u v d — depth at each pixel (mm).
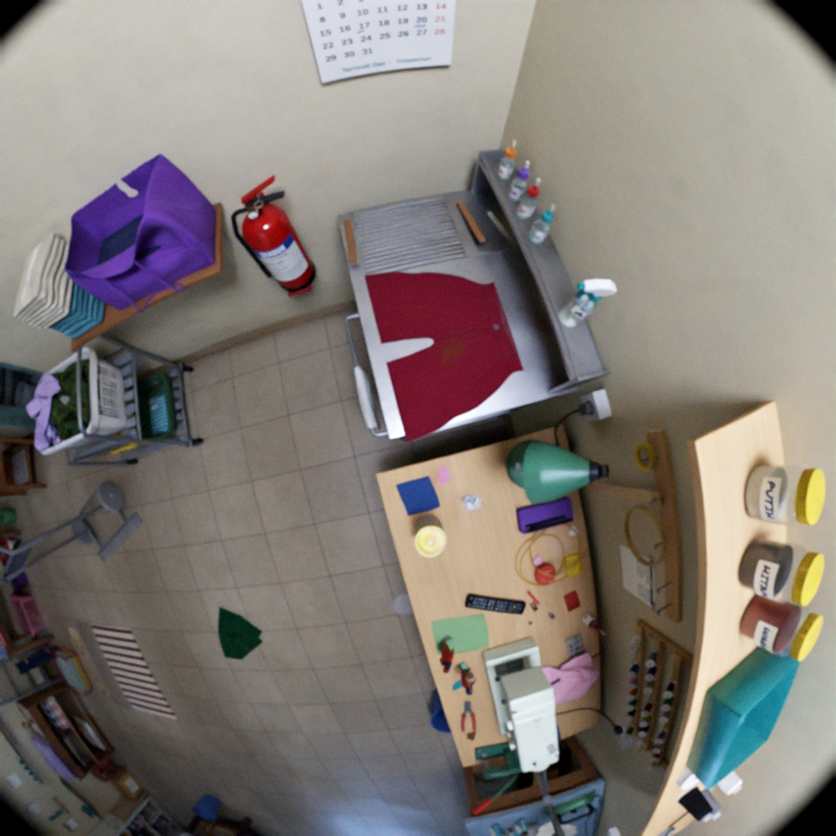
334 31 358
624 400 686
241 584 1690
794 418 248
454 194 965
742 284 291
